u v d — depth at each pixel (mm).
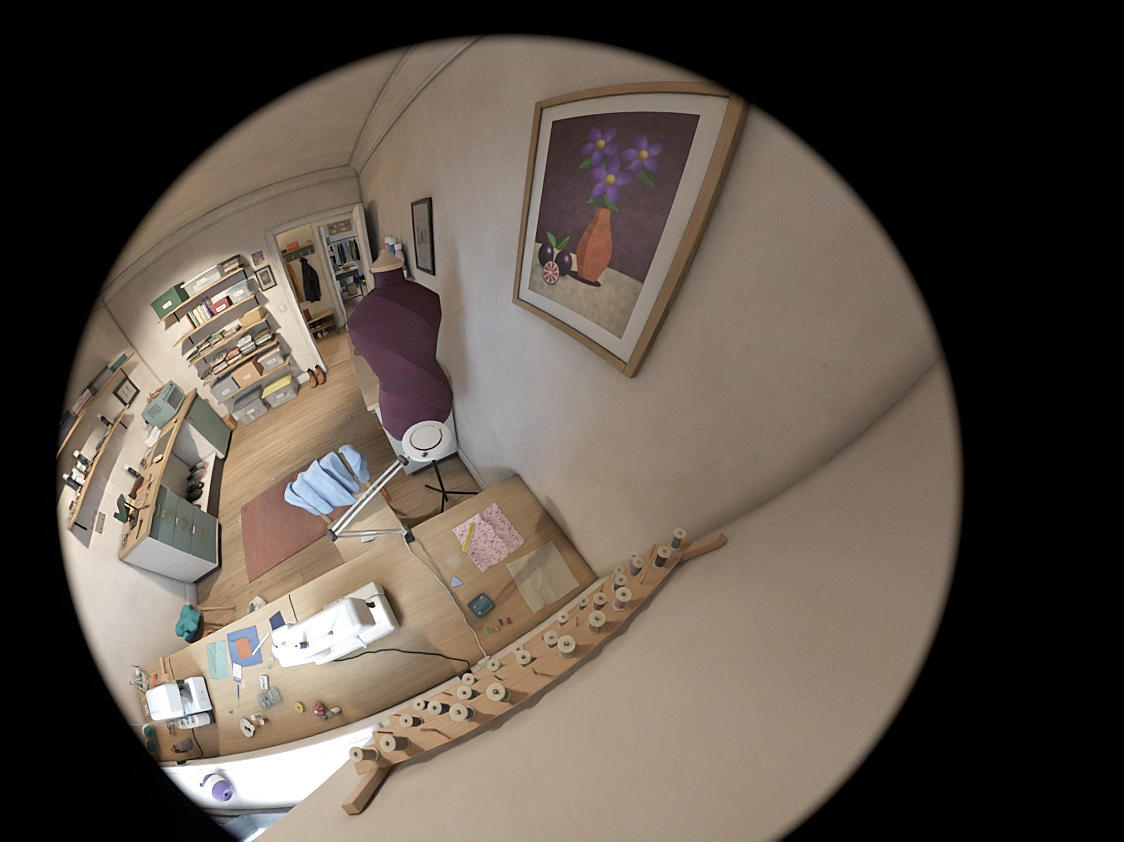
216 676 450
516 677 304
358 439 2189
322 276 2629
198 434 1407
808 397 180
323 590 829
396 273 513
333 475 1140
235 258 868
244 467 1867
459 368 1250
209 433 1579
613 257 312
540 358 673
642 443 513
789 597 116
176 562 852
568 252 374
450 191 501
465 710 239
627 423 525
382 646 757
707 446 372
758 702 68
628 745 111
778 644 92
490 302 720
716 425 339
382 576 905
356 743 344
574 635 345
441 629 827
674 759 74
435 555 981
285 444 2081
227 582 1248
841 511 110
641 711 142
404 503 1890
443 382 936
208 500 1436
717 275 208
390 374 727
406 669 724
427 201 602
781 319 166
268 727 425
